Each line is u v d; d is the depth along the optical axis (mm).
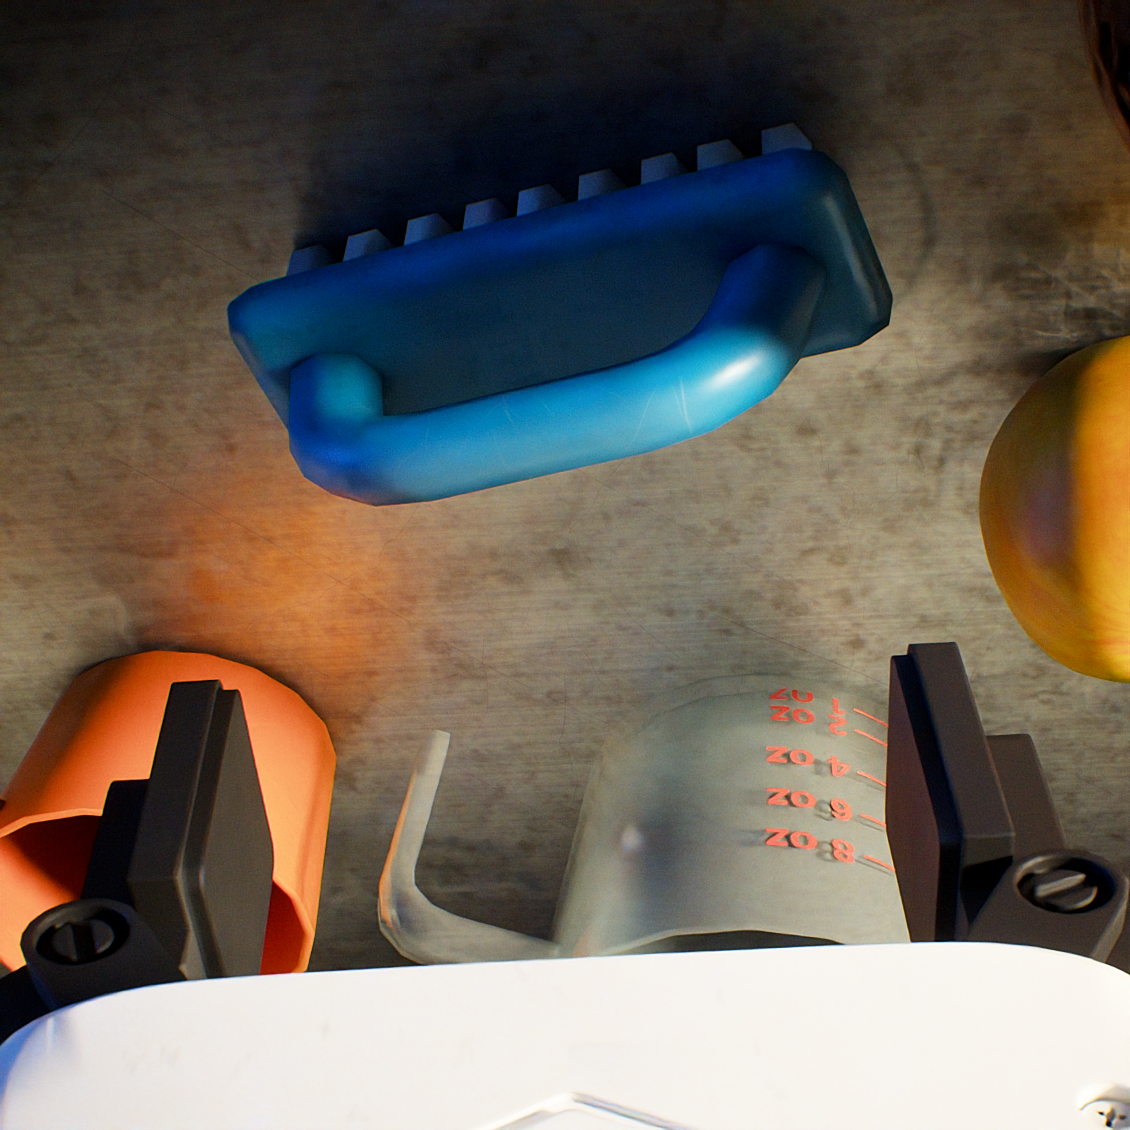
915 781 234
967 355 395
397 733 476
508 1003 181
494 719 471
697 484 420
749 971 184
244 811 244
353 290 351
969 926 217
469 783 487
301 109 363
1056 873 215
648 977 183
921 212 372
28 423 416
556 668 459
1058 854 217
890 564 433
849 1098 171
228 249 385
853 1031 177
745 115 360
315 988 183
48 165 373
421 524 431
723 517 426
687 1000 181
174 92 361
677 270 343
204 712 238
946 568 433
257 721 449
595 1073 174
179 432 417
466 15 348
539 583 442
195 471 424
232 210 378
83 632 458
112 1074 176
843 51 350
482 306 350
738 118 361
